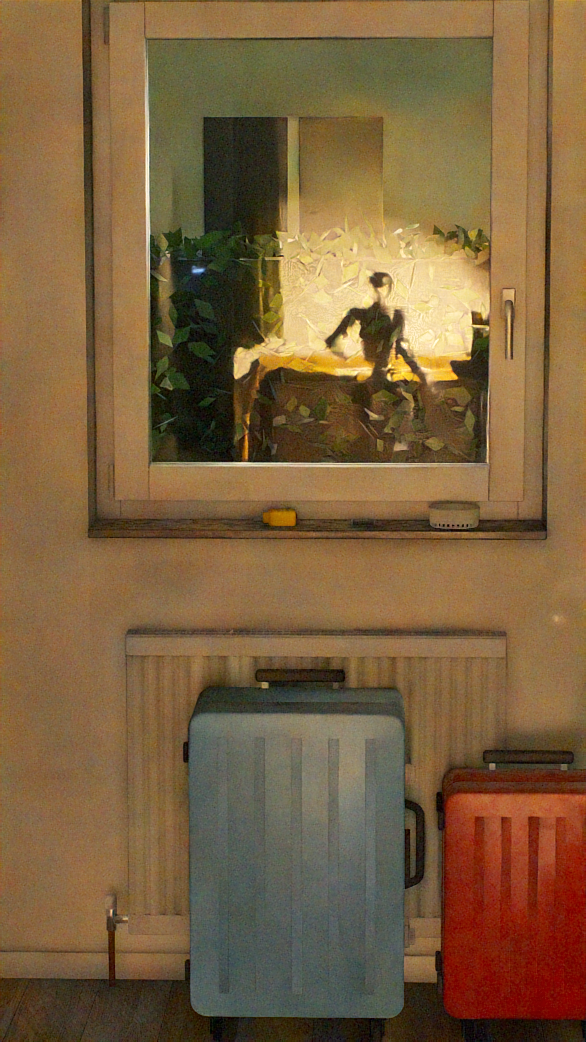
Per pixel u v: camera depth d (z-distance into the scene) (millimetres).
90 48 5266
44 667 5307
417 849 5062
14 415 5234
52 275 5189
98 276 5336
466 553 5237
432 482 5350
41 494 5255
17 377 5222
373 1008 4931
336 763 4864
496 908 4895
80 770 5335
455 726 5193
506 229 5268
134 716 5212
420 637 5168
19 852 5366
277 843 4892
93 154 5300
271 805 4882
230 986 4937
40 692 5315
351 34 5224
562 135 5109
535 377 5330
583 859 4875
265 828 4889
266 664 5191
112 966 5323
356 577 5254
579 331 5163
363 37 5226
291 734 4860
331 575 5255
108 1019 5123
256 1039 5001
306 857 4894
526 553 5232
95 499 5388
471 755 5198
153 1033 5039
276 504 5390
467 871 4887
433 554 5240
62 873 5369
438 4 5209
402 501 5378
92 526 5275
